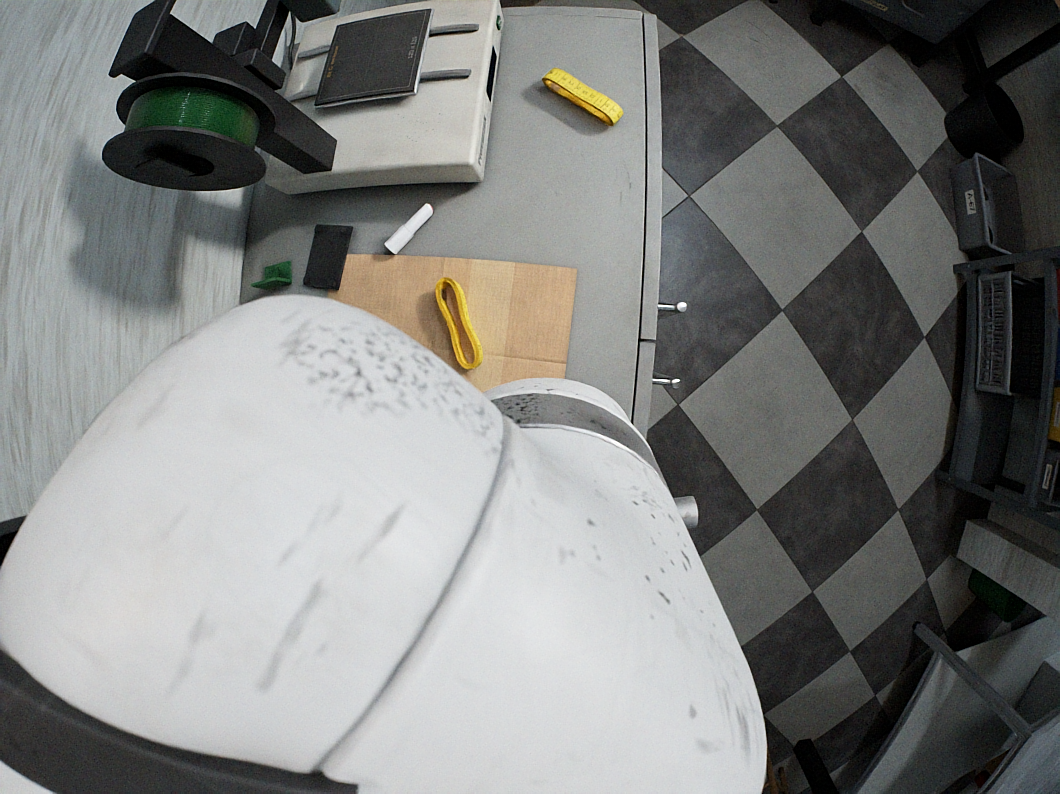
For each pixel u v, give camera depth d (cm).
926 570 115.5
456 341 46.0
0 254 16.1
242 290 50.7
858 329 110.0
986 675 93.7
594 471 8.2
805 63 99.0
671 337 117.6
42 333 22.2
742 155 107.7
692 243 113.4
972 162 82.2
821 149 103.6
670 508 8.7
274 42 26.0
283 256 49.4
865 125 99.4
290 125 32.0
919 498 113.2
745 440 118.7
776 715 129.4
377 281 48.0
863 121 99.3
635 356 46.4
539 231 45.8
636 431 12.0
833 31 94.3
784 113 103.5
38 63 12.4
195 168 25.4
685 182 111.2
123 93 16.0
